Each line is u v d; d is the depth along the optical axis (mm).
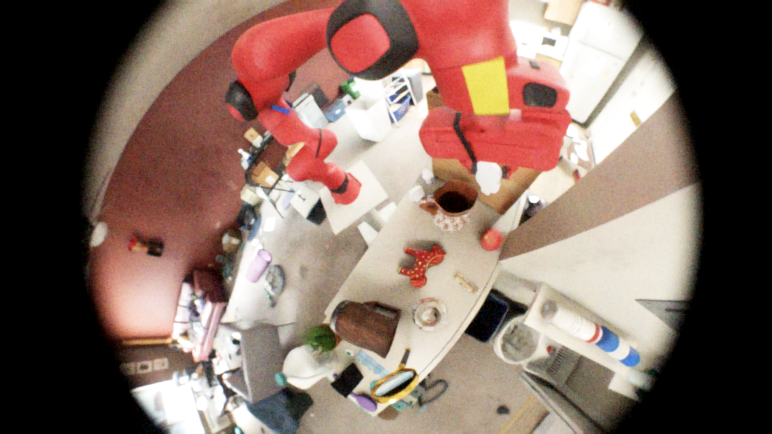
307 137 456
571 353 471
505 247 404
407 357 319
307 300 1460
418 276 422
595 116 982
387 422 735
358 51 90
